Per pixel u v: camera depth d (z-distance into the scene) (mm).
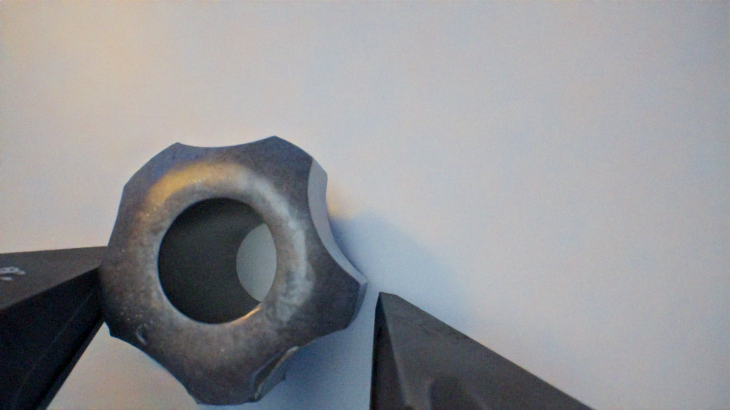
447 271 119
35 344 74
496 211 119
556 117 121
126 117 133
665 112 118
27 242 131
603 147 119
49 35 138
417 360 75
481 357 81
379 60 127
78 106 135
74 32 138
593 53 122
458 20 127
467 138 122
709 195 115
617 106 120
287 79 129
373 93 126
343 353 119
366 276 121
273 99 129
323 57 129
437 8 128
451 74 125
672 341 112
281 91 129
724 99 117
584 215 117
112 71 135
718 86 118
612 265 115
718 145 116
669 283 113
